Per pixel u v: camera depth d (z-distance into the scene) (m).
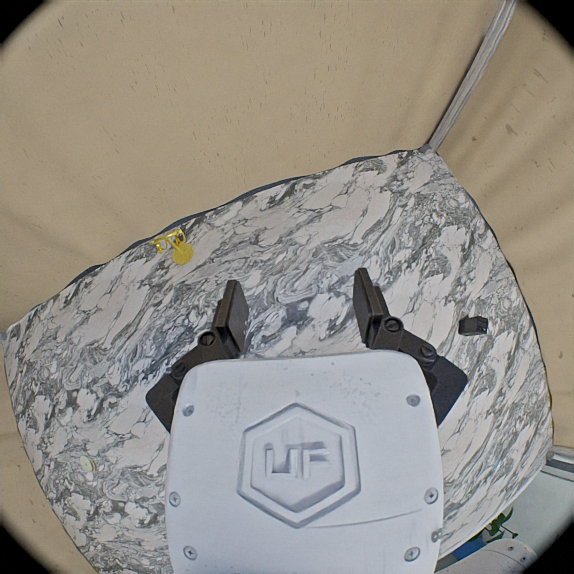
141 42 0.171
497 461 0.396
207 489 0.055
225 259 0.571
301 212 0.603
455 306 0.529
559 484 0.292
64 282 0.546
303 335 0.521
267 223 0.596
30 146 0.197
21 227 0.302
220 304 0.144
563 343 0.380
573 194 0.258
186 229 0.597
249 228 0.593
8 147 0.163
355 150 0.623
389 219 0.596
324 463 0.058
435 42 0.275
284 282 0.554
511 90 0.284
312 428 0.068
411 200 0.614
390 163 0.653
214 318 0.136
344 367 0.083
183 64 0.238
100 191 0.376
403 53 0.310
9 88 0.088
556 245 0.368
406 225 0.592
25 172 0.225
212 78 0.287
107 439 0.444
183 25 0.178
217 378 0.086
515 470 0.372
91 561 0.258
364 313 0.126
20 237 0.322
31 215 0.295
